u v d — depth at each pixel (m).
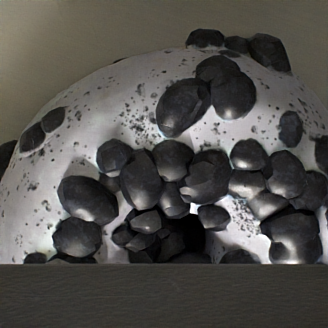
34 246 0.174
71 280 0.057
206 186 0.171
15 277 0.058
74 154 0.173
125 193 0.172
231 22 0.199
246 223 0.177
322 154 0.173
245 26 0.199
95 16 0.199
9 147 0.189
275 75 0.180
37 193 0.175
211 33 0.184
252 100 0.171
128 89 0.174
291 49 0.200
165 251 0.185
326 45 0.200
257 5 0.199
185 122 0.169
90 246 0.172
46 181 0.174
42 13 0.199
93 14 0.199
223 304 0.053
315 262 0.175
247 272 0.059
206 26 0.199
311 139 0.174
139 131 0.171
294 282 0.057
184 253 0.184
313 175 0.172
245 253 0.178
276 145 0.172
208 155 0.171
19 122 0.203
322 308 0.052
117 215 0.173
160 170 0.170
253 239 0.177
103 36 0.200
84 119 0.173
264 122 0.172
